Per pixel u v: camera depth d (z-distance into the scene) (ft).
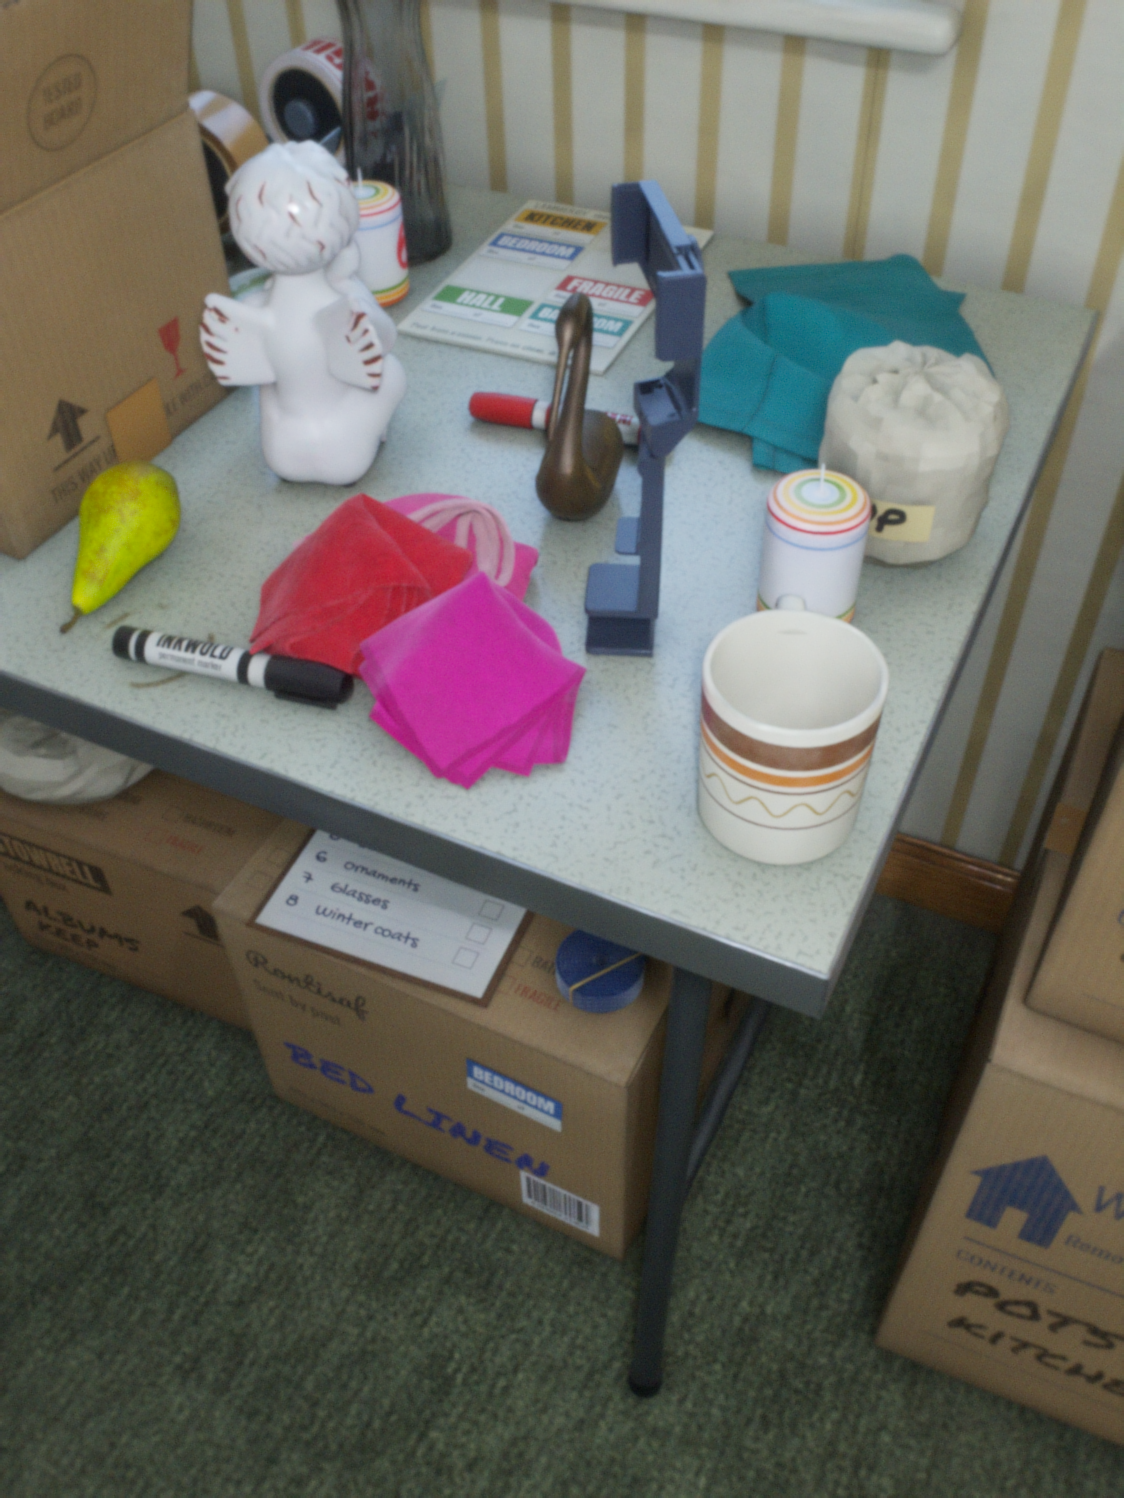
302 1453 3.798
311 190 2.396
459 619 2.238
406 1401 3.896
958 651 2.415
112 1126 4.534
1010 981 2.951
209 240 2.829
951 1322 3.668
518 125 3.745
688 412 2.081
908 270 3.374
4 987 4.935
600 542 2.655
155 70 2.490
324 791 2.215
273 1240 4.247
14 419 2.518
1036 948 2.994
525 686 2.277
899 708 2.317
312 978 3.829
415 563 2.395
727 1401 3.876
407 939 3.712
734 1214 4.277
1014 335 3.185
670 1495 3.702
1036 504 3.817
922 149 3.301
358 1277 4.159
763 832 2.024
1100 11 2.921
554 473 2.541
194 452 2.909
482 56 3.651
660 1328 3.585
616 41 3.460
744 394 2.956
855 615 2.488
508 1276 4.153
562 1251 4.205
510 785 2.212
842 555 2.302
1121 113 3.042
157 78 2.508
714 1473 3.740
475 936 3.715
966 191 3.322
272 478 2.834
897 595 2.525
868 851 2.099
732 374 3.003
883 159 3.361
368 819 2.205
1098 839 2.469
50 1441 3.825
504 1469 3.760
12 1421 3.864
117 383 2.730
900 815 2.216
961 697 4.406
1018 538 3.917
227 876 4.190
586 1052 3.470
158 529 2.542
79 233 2.504
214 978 4.599
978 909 4.968
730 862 2.091
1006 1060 2.797
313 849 3.943
